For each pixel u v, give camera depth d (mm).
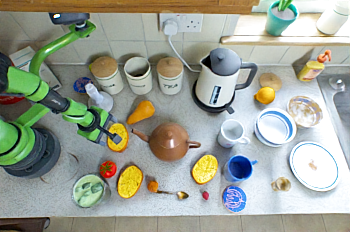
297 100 864
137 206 711
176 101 891
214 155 794
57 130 823
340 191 747
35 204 706
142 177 733
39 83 430
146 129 833
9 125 609
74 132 821
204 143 814
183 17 707
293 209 717
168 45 872
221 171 769
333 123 859
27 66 742
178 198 725
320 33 849
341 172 776
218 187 744
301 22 874
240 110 879
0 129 581
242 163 745
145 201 719
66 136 813
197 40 848
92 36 822
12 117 842
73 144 800
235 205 712
